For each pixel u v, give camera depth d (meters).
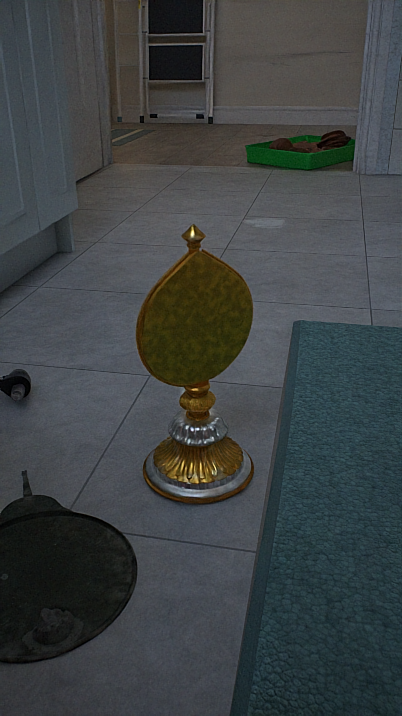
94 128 2.185
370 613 0.486
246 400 0.799
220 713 0.425
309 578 0.519
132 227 1.567
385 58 2.002
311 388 0.804
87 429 0.742
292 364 0.874
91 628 0.486
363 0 3.230
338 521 0.580
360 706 0.418
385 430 0.716
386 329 0.968
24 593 0.519
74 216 1.675
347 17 3.278
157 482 0.636
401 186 1.986
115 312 1.068
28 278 1.229
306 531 0.569
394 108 2.075
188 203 1.800
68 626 0.480
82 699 0.435
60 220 1.355
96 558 0.553
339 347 0.912
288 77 3.461
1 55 0.994
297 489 0.622
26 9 1.060
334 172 2.213
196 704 0.431
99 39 2.211
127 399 0.804
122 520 0.599
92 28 2.158
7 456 0.695
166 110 3.663
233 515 0.604
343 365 0.861
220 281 0.581
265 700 0.422
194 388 0.612
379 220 1.606
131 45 3.555
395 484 0.628
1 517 0.598
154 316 0.560
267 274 1.237
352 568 0.528
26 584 0.527
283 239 1.458
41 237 1.305
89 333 0.991
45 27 1.132
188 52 3.376
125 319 1.040
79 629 0.485
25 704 0.432
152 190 1.967
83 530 0.584
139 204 1.795
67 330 1.002
